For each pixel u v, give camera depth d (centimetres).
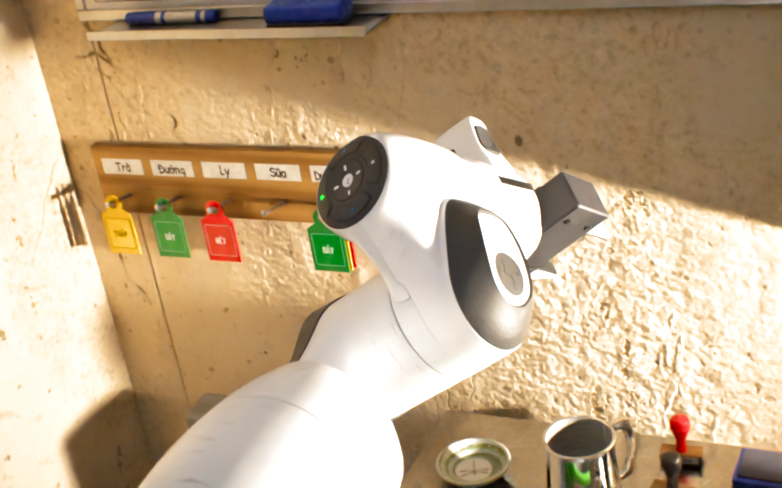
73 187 183.5
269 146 165.8
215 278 181.1
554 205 97.7
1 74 168.6
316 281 173.5
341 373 67.0
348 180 85.2
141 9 162.1
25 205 174.3
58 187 180.5
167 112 170.3
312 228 160.5
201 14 156.4
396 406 87.9
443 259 82.8
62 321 182.9
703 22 133.9
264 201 168.4
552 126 147.1
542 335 161.9
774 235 142.0
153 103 170.6
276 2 149.3
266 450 59.1
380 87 154.4
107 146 175.7
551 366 163.6
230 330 184.8
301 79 158.7
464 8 143.0
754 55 133.3
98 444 192.2
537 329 161.8
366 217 83.2
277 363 184.0
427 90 151.8
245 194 169.2
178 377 194.3
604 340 158.3
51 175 178.9
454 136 99.1
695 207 144.4
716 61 135.3
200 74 164.9
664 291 151.3
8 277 172.0
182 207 175.0
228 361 188.1
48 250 179.2
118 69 170.3
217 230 168.4
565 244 101.2
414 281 82.9
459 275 82.1
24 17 172.1
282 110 162.2
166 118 170.9
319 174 162.4
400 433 180.4
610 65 140.5
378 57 152.5
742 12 131.6
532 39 143.0
